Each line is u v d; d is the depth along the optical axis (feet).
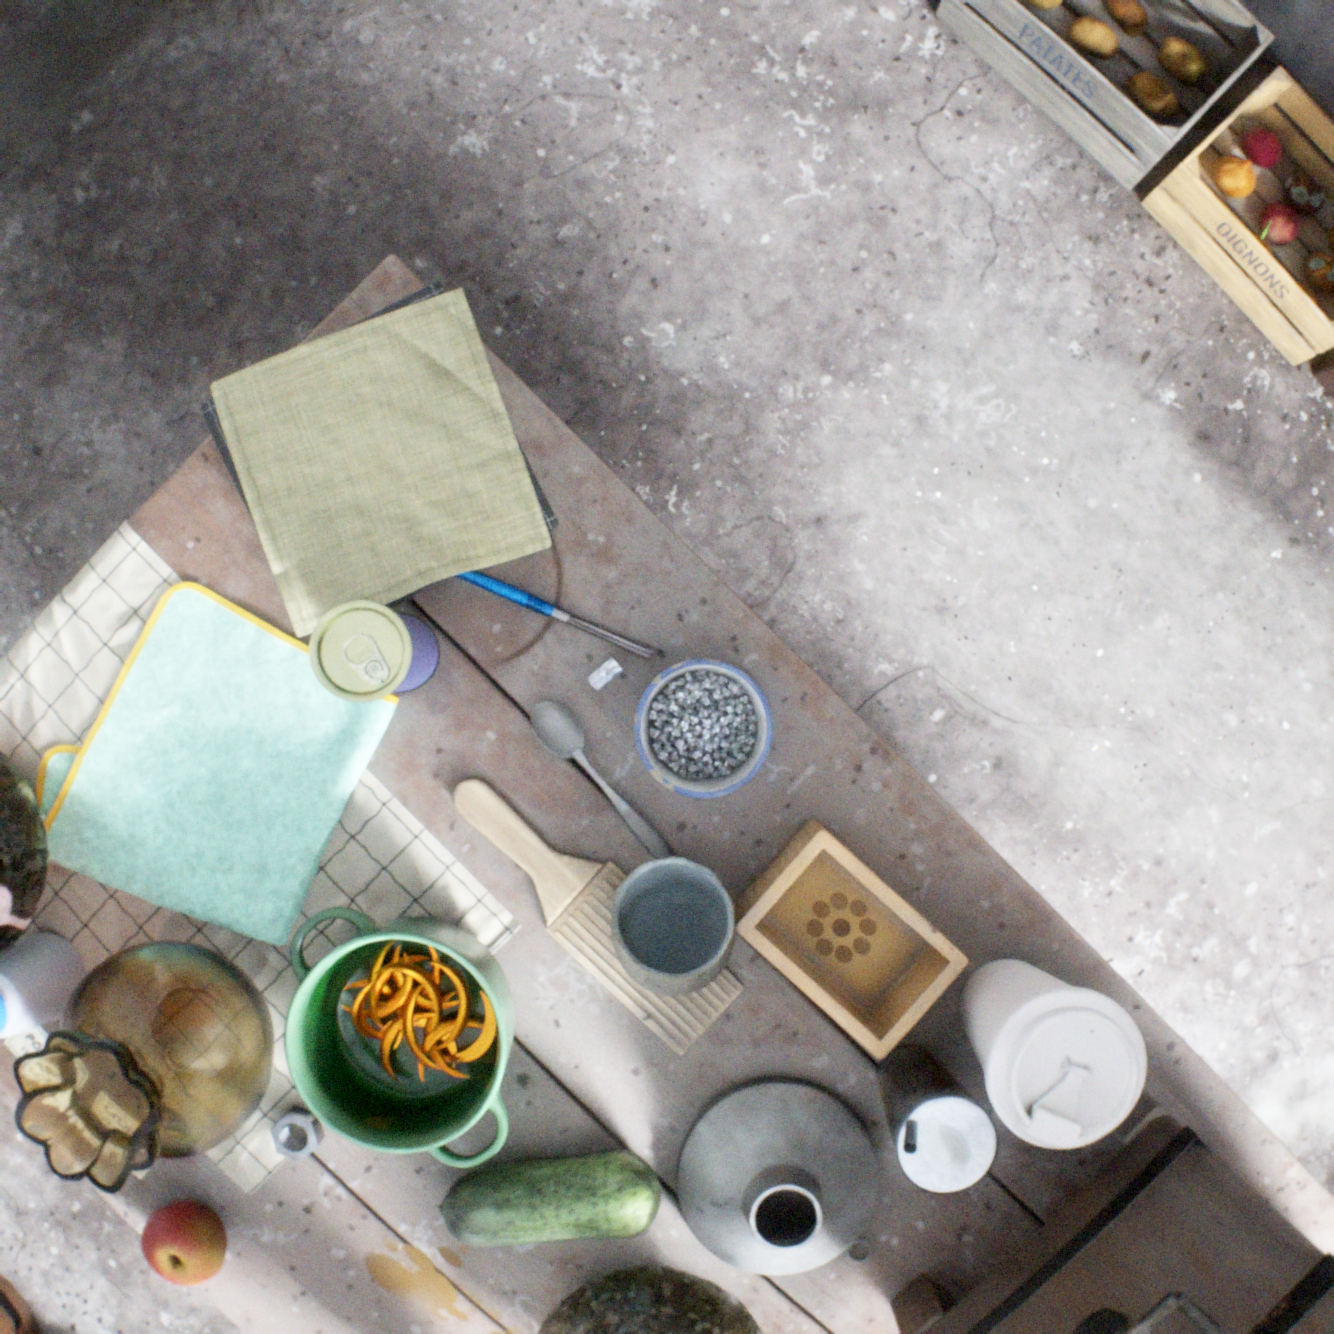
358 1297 2.363
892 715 5.177
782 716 2.389
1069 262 5.222
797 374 5.213
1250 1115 2.369
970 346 5.214
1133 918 5.156
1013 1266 2.115
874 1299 2.362
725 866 2.383
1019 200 5.227
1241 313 5.216
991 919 2.379
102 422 5.211
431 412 2.396
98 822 2.368
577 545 2.398
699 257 5.223
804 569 5.195
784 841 2.384
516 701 2.396
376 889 2.380
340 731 2.365
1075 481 5.201
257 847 2.351
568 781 2.387
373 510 2.392
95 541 5.199
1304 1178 2.364
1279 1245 1.556
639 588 2.395
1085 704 5.180
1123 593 5.189
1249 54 4.814
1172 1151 2.010
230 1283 2.363
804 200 5.229
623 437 5.206
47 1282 5.119
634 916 2.297
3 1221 5.125
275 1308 2.362
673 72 5.247
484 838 2.385
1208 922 5.153
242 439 2.396
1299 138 5.025
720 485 5.202
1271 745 5.171
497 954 2.379
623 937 2.247
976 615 5.188
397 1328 2.361
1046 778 5.172
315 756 2.354
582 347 5.214
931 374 5.211
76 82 5.255
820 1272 2.363
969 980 2.362
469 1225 2.202
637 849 2.384
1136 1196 1.985
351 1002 2.349
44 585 5.195
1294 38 4.999
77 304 5.223
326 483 2.393
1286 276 4.721
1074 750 5.176
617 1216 2.195
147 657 2.382
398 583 2.371
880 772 2.386
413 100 5.245
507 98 5.245
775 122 5.238
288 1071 2.372
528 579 2.396
